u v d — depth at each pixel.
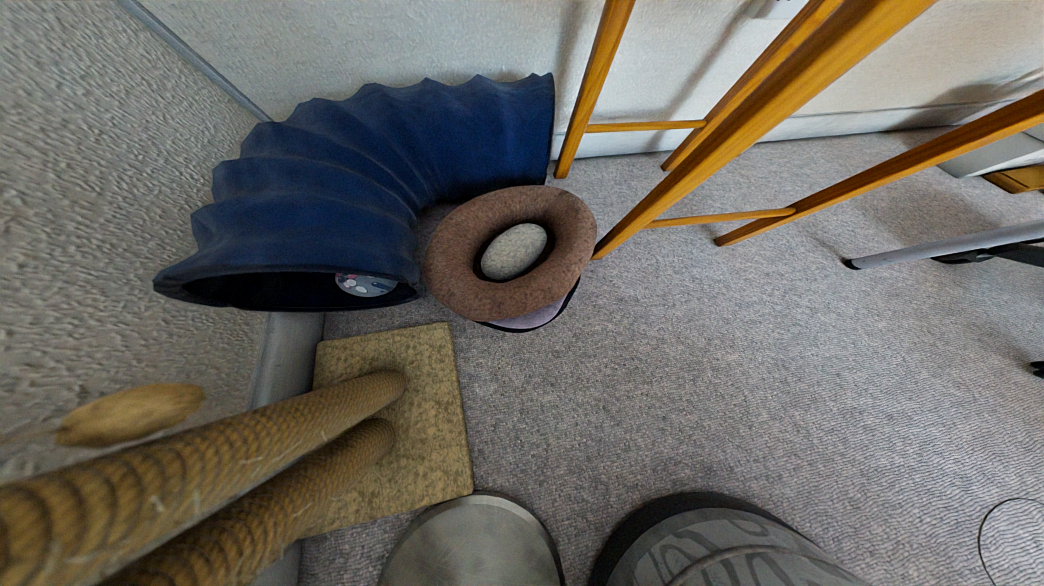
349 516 0.257
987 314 0.433
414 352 0.339
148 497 0.095
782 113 0.149
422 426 0.298
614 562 0.244
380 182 0.302
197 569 0.115
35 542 0.073
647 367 0.363
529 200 0.361
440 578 0.238
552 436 0.316
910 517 0.293
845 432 0.333
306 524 0.167
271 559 0.144
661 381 0.354
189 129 0.272
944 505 0.300
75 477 0.088
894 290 0.448
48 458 0.146
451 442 0.291
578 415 0.329
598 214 0.506
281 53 0.306
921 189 0.593
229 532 0.132
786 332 0.400
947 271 0.475
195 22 0.267
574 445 0.313
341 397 0.211
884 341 0.400
